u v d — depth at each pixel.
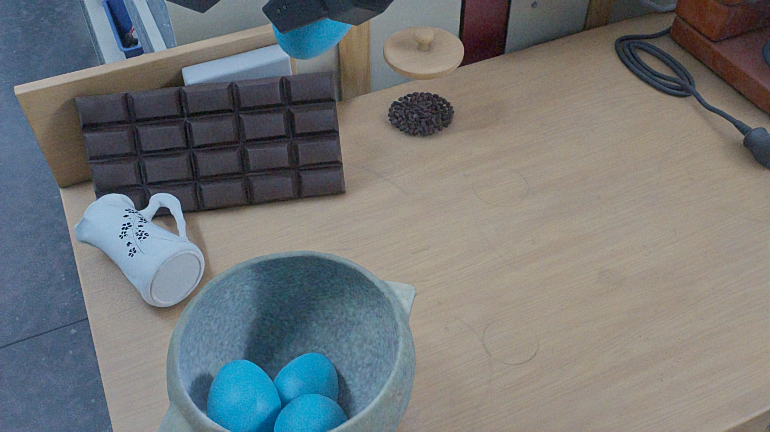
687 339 0.739
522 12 1.078
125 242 0.752
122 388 0.709
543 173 0.900
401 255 0.815
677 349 0.732
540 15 1.097
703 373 0.714
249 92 0.822
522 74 1.033
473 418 0.684
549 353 0.730
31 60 2.521
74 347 1.752
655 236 0.830
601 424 0.679
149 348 0.738
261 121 0.832
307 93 0.830
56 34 2.624
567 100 0.993
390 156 0.923
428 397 0.699
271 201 0.866
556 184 0.887
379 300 0.654
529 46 1.130
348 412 0.665
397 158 0.920
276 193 0.856
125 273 0.754
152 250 0.732
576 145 0.933
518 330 0.748
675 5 1.127
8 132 2.273
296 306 0.695
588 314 0.760
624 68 1.039
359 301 0.675
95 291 0.786
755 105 0.982
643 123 0.960
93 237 0.781
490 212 0.857
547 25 1.116
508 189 0.882
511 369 0.718
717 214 0.852
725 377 0.711
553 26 1.123
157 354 0.733
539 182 0.890
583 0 1.112
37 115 0.814
